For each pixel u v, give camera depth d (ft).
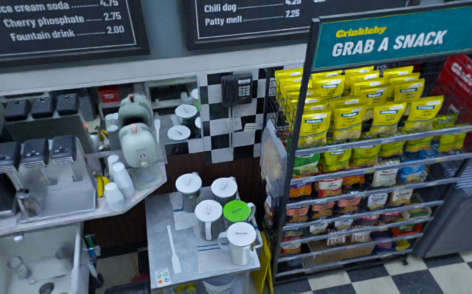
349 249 9.600
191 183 8.116
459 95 7.667
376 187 8.235
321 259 9.683
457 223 9.348
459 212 8.910
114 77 5.851
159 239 8.155
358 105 6.440
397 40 5.297
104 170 8.461
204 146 8.605
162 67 5.893
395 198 8.411
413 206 8.510
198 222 7.683
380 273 10.486
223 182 8.140
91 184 7.896
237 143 8.758
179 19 5.409
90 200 7.813
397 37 5.261
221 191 7.971
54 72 5.603
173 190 9.485
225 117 8.116
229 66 6.127
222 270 7.676
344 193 8.146
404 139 6.776
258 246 8.097
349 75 7.186
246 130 8.515
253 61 6.155
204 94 7.569
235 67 6.154
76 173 7.589
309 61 5.196
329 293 10.083
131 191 7.847
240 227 7.366
